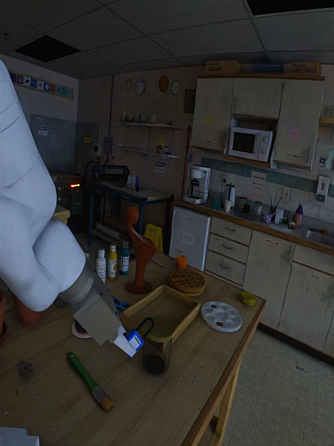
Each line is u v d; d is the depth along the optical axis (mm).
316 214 2451
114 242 3441
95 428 466
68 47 2998
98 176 3544
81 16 2168
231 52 2505
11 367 550
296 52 2172
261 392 1737
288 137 2261
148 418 508
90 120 4544
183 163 3400
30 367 535
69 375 570
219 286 1145
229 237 2486
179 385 604
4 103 235
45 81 4080
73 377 568
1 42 2954
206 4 1750
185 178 3408
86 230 4421
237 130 2506
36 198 297
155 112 3594
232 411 1568
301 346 2217
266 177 2736
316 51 2047
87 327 419
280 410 1602
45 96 4151
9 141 249
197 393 588
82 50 3053
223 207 2730
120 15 2095
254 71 2675
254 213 2715
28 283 305
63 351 636
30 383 525
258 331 2445
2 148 246
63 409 488
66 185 3928
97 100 4365
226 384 645
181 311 903
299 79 2133
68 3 1956
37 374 551
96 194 4485
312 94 2084
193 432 493
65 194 3955
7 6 2052
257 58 2515
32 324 702
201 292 1045
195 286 1027
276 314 2265
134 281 1010
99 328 433
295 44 2031
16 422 439
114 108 4112
